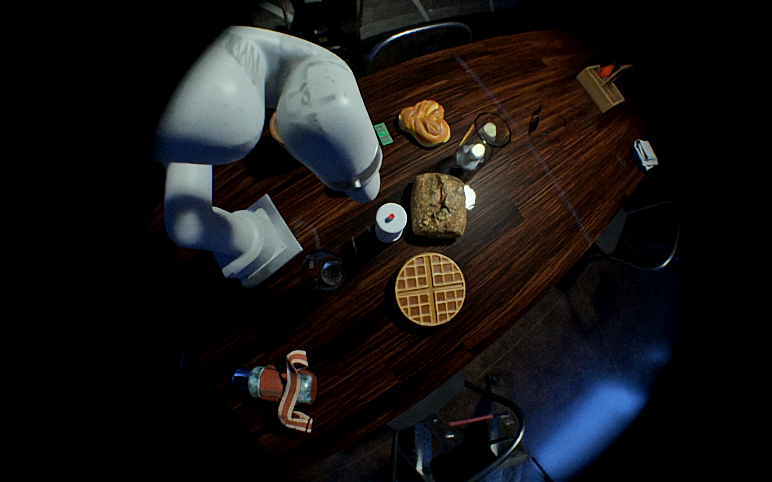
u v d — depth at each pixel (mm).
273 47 144
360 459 1258
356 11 895
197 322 476
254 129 134
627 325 1754
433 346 570
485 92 714
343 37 895
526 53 794
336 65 175
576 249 684
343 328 542
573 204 707
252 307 511
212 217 308
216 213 331
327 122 156
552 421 1506
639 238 1927
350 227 579
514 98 732
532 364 1545
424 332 572
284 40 147
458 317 591
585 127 781
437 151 648
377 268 576
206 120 104
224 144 122
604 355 1666
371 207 595
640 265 1881
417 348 563
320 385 511
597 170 755
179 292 476
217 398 1156
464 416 1414
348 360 532
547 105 758
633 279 1836
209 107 101
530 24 2166
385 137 627
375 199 600
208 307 488
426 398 808
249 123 127
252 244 449
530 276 641
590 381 1609
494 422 1159
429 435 1094
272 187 560
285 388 416
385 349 551
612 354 1683
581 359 1620
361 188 254
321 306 541
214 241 324
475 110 693
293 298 532
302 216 563
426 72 688
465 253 618
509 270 632
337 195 585
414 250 597
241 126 123
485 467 488
